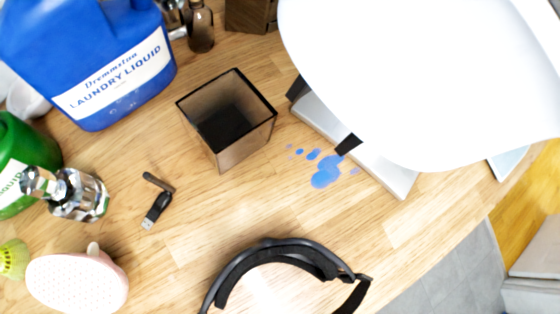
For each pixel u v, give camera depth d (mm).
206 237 319
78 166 305
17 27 106
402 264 343
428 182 355
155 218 306
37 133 243
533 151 400
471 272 1362
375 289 337
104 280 211
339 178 340
